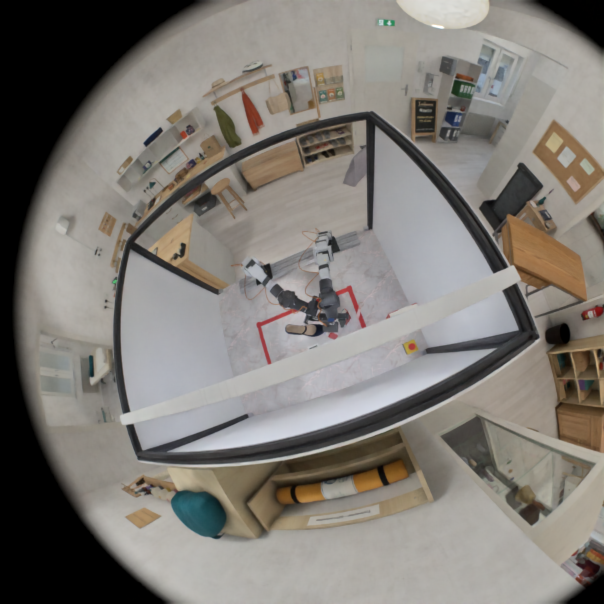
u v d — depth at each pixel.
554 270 1.140
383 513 0.464
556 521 0.144
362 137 2.627
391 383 0.688
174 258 1.246
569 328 1.713
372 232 1.334
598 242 2.424
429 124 2.445
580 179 0.886
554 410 1.736
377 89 1.740
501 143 1.624
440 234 0.582
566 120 0.602
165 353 0.610
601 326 1.190
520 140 1.336
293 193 2.503
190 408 0.279
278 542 0.353
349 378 1.117
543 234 1.220
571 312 1.625
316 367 0.303
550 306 2.076
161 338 0.611
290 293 0.894
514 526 0.203
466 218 0.394
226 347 1.157
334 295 0.803
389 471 0.626
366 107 2.043
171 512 0.345
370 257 1.289
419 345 1.156
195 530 0.229
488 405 1.826
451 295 0.328
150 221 0.458
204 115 1.141
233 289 1.254
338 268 1.273
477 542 0.216
